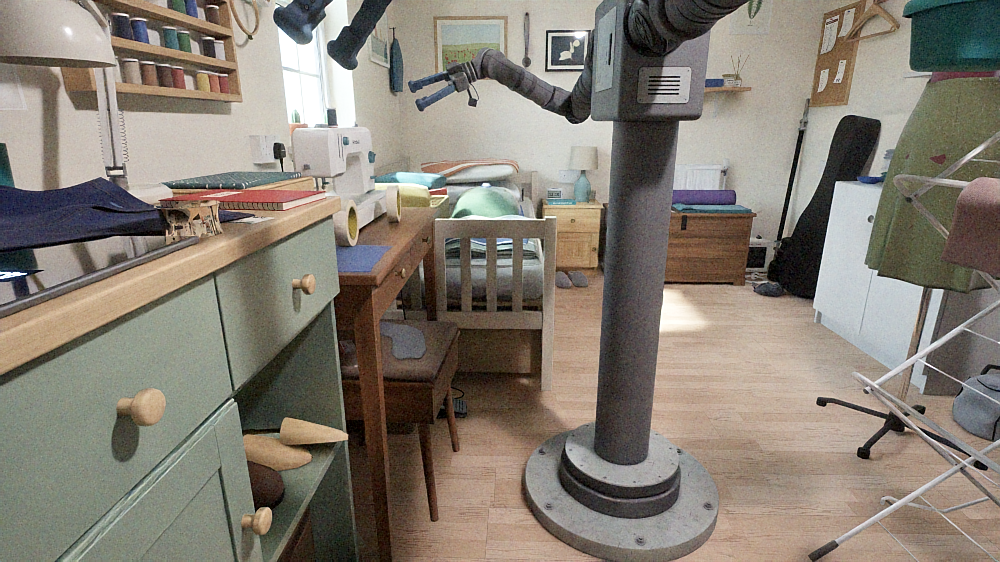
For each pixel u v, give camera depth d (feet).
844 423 6.171
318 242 2.934
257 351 2.252
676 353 8.062
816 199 10.366
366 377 3.700
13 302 1.197
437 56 11.883
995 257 2.618
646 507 4.455
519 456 5.574
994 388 5.731
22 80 2.947
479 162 10.994
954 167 3.326
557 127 12.294
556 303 10.320
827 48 11.152
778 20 11.472
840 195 8.484
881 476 5.244
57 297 1.313
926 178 3.098
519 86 5.498
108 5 3.522
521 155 12.510
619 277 4.233
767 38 11.583
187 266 1.704
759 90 11.897
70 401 1.307
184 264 1.689
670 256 11.300
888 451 5.643
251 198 2.746
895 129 9.185
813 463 5.447
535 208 12.655
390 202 5.066
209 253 1.826
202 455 1.834
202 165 4.638
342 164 4.671
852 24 10.346
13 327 1.123
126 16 3.540
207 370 1.887
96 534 1.392
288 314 2.555
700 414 6.370
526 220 6.322
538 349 7.076
